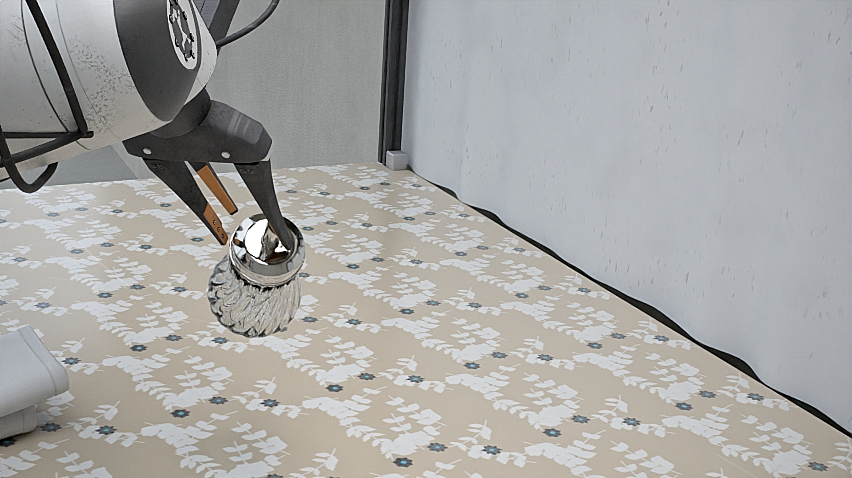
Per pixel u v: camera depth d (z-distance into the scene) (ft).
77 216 5.483
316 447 3.584
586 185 5.115
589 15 4.985
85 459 3.438
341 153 8.337
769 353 4.170
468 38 5.909
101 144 2.136
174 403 3.798
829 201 3.873
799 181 3.970
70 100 1.982
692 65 4.456
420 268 5.101
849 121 3.769
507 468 3.533
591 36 4.987
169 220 5.506
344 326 4.462
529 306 4.763
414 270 5.074
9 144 2.060
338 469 3.470
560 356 4.320
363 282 4.905
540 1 5.282
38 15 1.829
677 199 4.619
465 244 5.434
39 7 1.826
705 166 4.428
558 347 4.396
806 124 3.923
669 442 3.747
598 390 4.072
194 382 3.947
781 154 4.083
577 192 5.178
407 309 4.657
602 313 4.738
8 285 4.647
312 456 3.532
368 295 4.772
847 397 3.889
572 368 4.229
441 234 5.548
